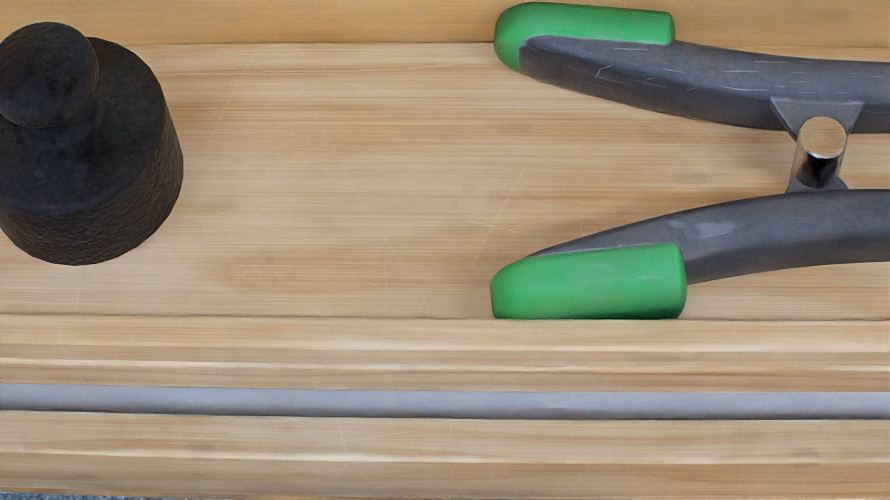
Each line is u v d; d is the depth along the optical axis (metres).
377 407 0.782
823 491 0.738
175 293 0.453
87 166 0.433
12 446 0.724
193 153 0.473
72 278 0.457
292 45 0.489
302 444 0.719
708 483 0.731
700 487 0.736
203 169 0.471
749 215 0.432
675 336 0.429
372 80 0.482
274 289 0.453
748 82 0.451
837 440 0.709
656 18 0.459
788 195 0.434
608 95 0.469
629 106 0.475
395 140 0.472
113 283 0.456
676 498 0.749
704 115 0.463
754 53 0.455
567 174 0.465
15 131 0.437
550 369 0.441
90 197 0.431
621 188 0.463
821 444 0.709
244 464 0.725
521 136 0.471
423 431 0.720
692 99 0.458
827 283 0.447
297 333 0.433
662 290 0.426
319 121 0.476
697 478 0.725
